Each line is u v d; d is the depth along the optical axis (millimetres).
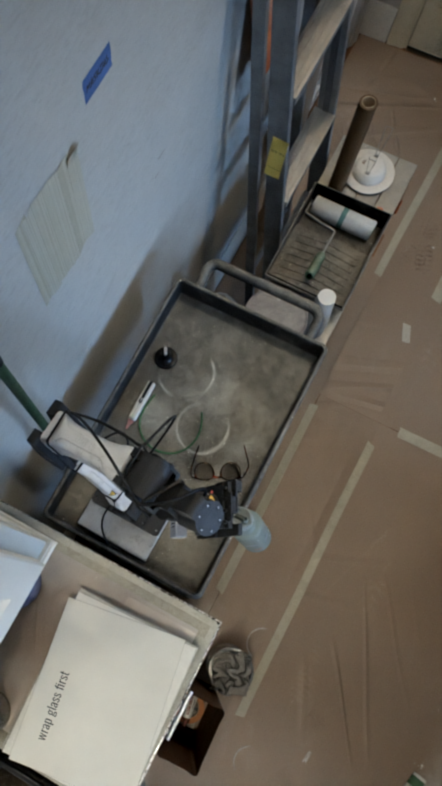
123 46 822
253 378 1300
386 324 2161
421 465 2046
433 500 2018
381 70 2392
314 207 1644
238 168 1724
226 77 1262
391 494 2028
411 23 2309
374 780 1842
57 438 803
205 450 1270
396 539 1996
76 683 1027
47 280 947
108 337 1370
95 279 1131
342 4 1288
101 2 726
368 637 1933
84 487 1263
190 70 1071
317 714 1889
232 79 1304
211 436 1276
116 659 1033
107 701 1019
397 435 2071
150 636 1039
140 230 1228
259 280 1271
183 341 1325
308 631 1944
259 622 1955
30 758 1005
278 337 1312
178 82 1048
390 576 1971
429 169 2287
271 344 1315
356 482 2040
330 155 2318
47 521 1651
